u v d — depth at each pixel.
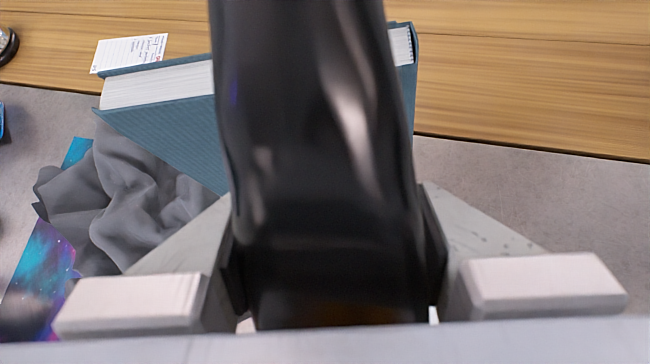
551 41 0.446
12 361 0.055
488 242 0.080
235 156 0.071
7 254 0.520
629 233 0.369
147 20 0.601
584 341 0.053
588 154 0.405
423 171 0.431
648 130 0.394
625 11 0.438
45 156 0.560
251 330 0.418
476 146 0.427
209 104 0.206
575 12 0.451
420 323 0.087
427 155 0.436
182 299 0.068
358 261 0.077
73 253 0.496
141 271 0.079
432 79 0.464
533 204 0.396
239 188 0.075
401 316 0.085
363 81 0.061
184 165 0.288
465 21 0.479
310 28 0.056
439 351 0.053
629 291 0.354
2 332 0.483
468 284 0.069
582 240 0.376
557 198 0.392
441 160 0.431
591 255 0.071
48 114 0.585
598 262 0.069
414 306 0.083
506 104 0.435
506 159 0.416
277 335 0.056
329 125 0.063
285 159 0.067
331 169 0.067
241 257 0.083
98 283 0.073
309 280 0.081
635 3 0.439
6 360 0.056
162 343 0.056
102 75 0.221
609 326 0.054
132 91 0.216
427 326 0.056
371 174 0.067
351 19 0.057
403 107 0.066
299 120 0.063
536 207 0.394
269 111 0.063
